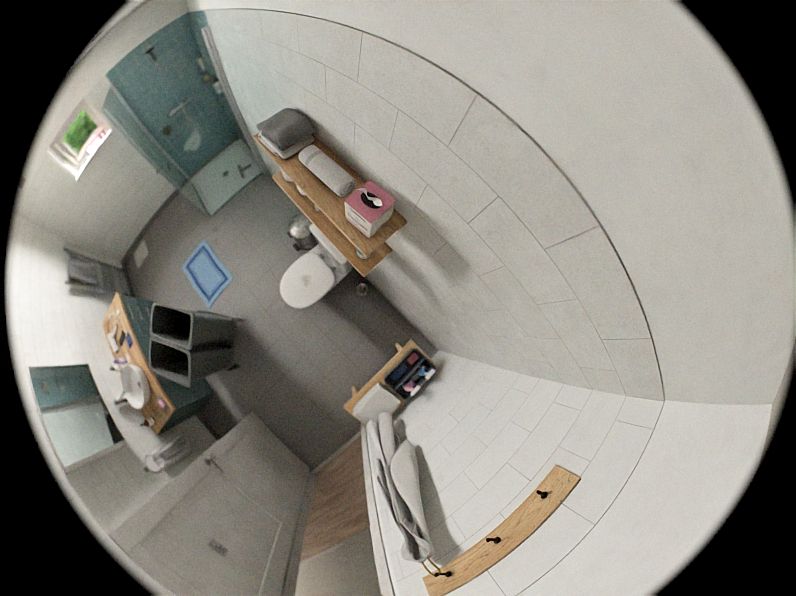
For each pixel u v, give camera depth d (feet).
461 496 2.043
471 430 3.112
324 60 1.293
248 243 6.898
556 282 1.511
